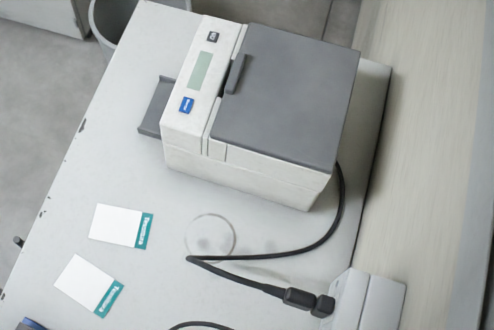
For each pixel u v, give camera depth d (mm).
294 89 703
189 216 809
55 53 1921
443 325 367
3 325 750
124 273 776
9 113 1821
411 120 667
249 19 1938
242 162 717
